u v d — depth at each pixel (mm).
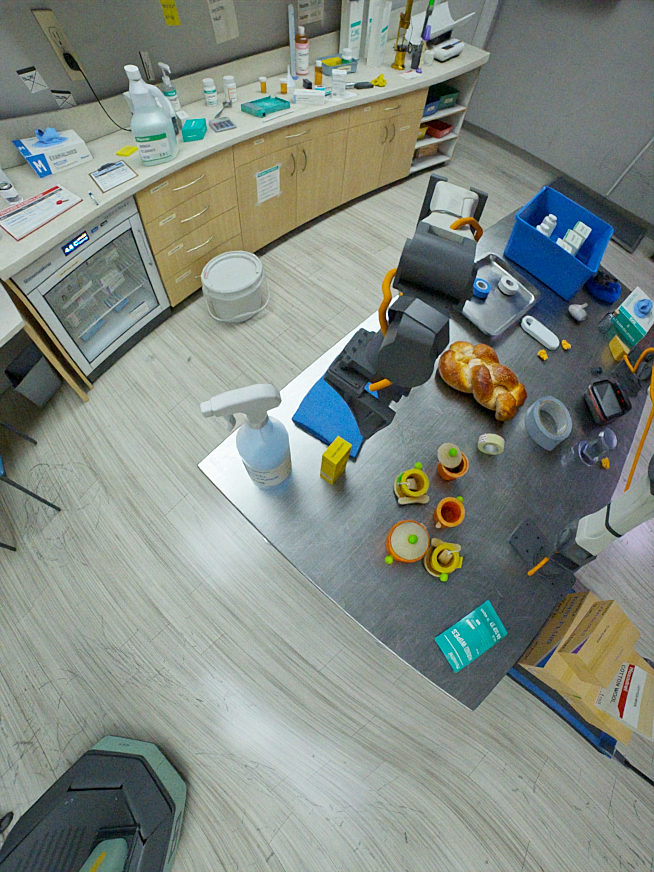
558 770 1227
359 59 1781
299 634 1453
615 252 2616
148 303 1737
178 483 1646
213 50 1367
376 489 756
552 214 1079
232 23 1359
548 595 690
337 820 1129
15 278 1004
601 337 963
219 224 1681
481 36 2571
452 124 2413
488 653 646
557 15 2405
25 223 1010
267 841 1092
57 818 918
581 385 885
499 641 655
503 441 757
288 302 2031
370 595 683
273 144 1460
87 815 920
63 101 1153
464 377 808
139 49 1211
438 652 647
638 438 1885
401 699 1363
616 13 2271
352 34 1659
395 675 1404
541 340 911
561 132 2734
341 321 2001
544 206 1076
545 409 838
